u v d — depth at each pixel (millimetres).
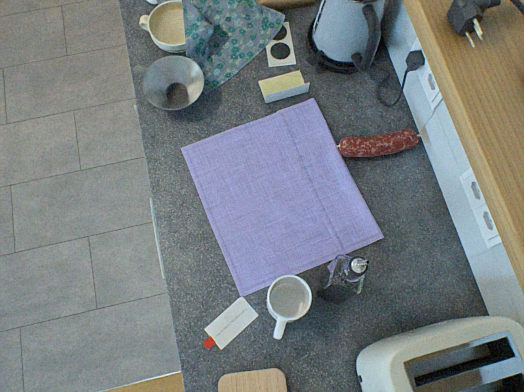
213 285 964
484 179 469
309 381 904
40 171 2021
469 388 724
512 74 493
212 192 1029
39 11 2298
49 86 2159
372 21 932
